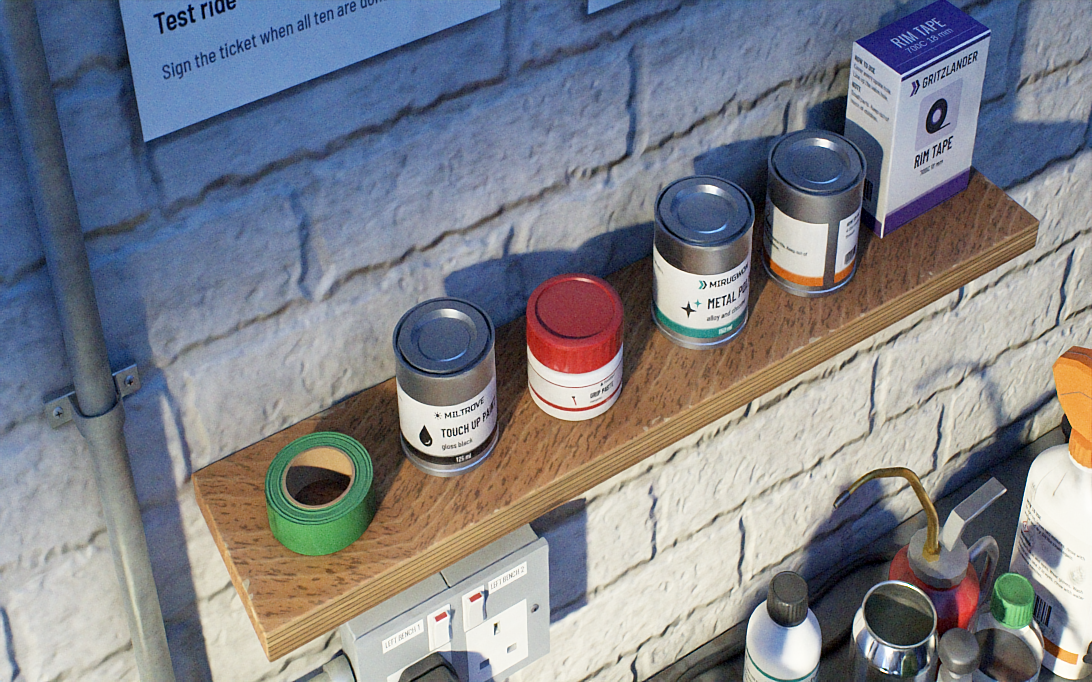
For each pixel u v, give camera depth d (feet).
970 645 3.206
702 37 3.010
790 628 3.454
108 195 2.433
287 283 2.709
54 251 2.329
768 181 3.054
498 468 2.759
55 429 2.574
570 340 2.758
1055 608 3.769
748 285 2.980
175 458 2.743
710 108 3.112
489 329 2.729
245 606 2.602
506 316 3.051
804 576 4.103
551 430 2.826
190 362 2.667
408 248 2.829
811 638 3.479
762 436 3.714
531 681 3.641
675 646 3.912
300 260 2.702
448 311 2.756
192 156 2.486
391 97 2.656
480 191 2.864
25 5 2.130
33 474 2.591
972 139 3.253
